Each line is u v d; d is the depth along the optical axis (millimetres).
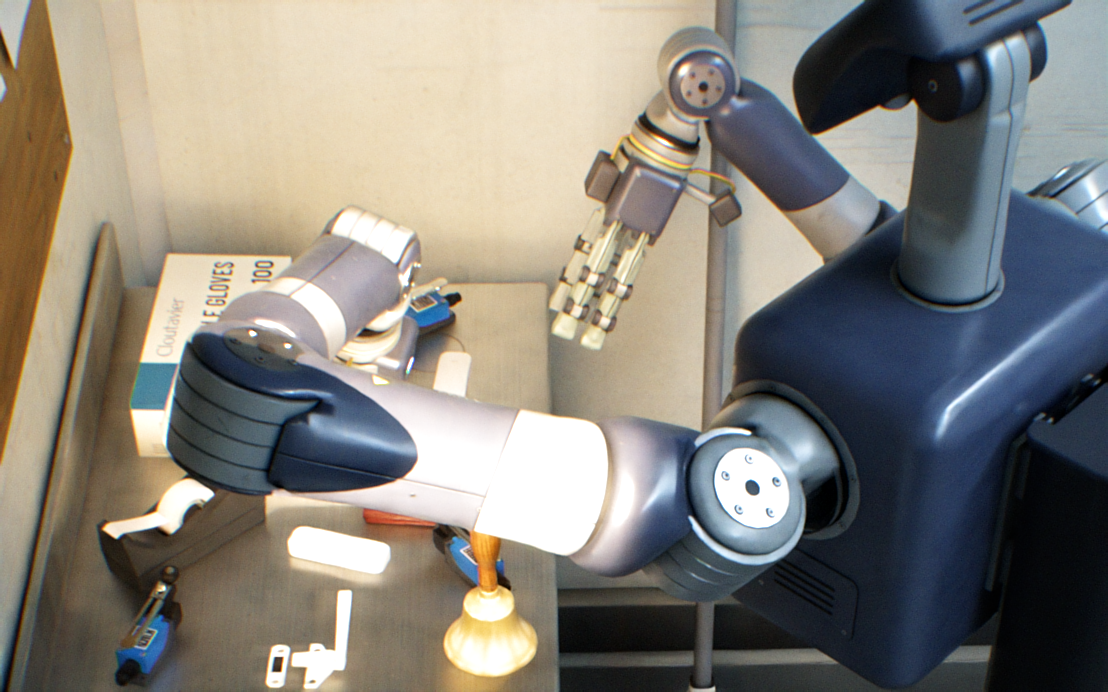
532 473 1484
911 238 1591
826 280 1626
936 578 1627
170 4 2427
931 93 1494
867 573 1636
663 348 2784
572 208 2634
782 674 3195
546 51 2488
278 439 1427
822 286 1621
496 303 2397
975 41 1453
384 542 2138
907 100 1589
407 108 2530
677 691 3210
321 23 2451
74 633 2046
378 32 2462
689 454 1541
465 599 2011
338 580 2101
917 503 1568
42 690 1967
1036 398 1602
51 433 2109
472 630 2009
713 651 3162
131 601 2076
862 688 3223
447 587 2098
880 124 2573
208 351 1414
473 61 2493
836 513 1607
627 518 1504
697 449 1542
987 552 1675
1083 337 1618
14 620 1945
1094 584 1608
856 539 1624
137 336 2344
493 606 1998
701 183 2618
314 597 2085
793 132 2039
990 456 1591
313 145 2558
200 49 2467
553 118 2548
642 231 2051
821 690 3222
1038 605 1652
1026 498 1610
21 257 1938
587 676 3180
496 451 1475
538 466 1485
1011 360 1574
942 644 1697
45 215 2038
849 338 1580
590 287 2075
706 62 1983
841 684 3215
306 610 2073
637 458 1506
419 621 2066
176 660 2025
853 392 1555
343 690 2005
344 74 2496
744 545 1531
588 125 2556
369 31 2461
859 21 1461
